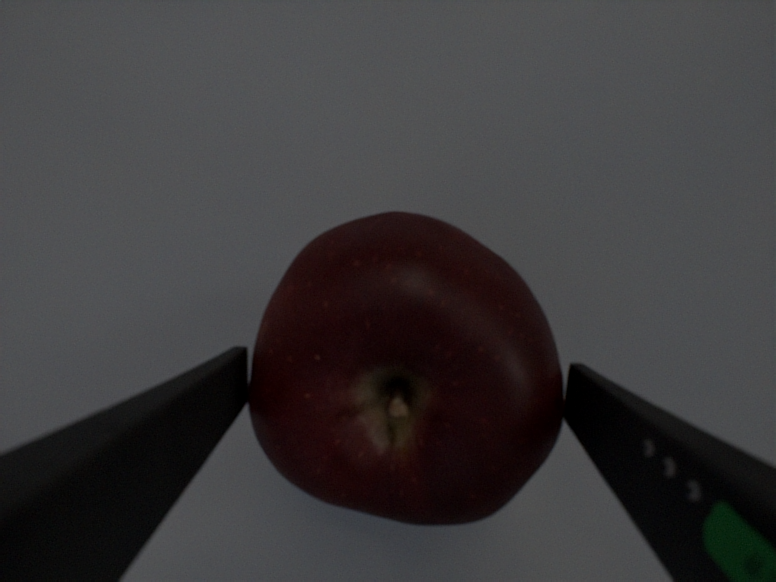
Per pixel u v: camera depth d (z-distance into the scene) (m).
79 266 0.207
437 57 0.180
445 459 0.102
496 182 0.180
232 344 0.200
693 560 0.069
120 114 0.200
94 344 0.209
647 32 0.169
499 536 0.190
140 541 0.074
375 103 0.184
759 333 0.171
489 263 0.111
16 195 0.209
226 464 0.204
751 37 0.164
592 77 0.172
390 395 0.118
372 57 0.183
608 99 0.172
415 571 0.196
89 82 0.201
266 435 0.111
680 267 0.173
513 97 0.177
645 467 0.083
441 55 0.179
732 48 0.165
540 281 0.180
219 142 0.194
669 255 0.173
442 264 0.102
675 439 0.075
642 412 0.086
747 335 0.171
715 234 0.170
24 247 0.211
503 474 0.101
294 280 0.109
